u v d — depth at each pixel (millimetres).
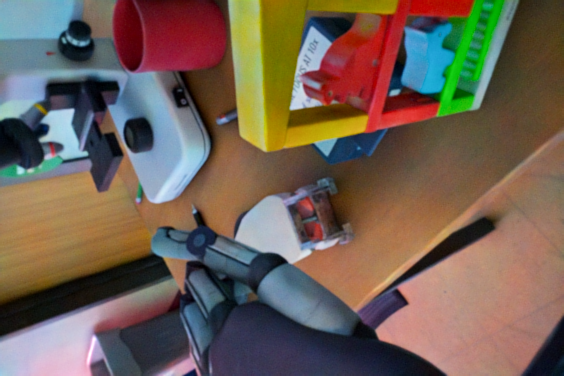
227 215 590
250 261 218
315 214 429
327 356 171
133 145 596
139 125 592
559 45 265
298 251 395
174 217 713
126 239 1910
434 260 942
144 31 445
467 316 1229
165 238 243
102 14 753
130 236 1909
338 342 175
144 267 2112
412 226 372
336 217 437
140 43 523
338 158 373
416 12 219
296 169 467
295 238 395
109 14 732
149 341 2204
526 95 285
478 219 1098
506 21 277
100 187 586
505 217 1090
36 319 1804
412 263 402
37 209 1442
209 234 233
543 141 283
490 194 319
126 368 2066
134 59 512
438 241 376
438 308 1295
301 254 395
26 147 506
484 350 1212
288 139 204
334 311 187
